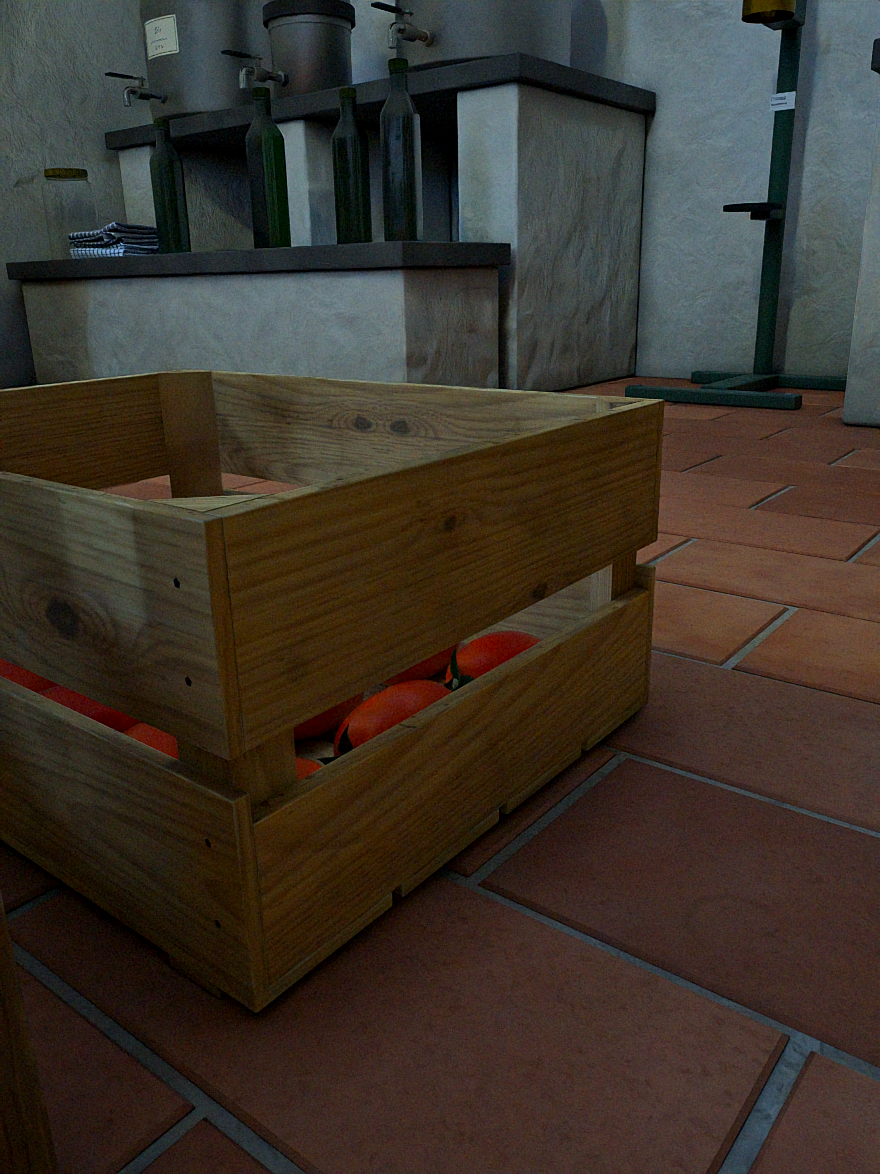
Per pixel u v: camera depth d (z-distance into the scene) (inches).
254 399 26.40
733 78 76.60
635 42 80.76
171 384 27.24
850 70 71.22
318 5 77.64
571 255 76.06
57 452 25.09
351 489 12.06
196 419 27.64
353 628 12.60
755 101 76.02
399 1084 11.61
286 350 69.53
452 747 15.07
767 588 29.23
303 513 11.46
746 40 75.21
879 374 56.57
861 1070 11.77
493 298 69.37
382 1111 11.25
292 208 82.68
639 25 80.16
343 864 13.36
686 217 82.05
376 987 13.20
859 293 56.09
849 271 75.00
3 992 8.46
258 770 12.15
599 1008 12.72
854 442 52.95
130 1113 11.28
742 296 80.82
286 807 12.19
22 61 88.58
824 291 76.57
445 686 19.56
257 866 11.98
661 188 82.74
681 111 79.91
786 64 69.62
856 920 14.34
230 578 10.73
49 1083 11.73
